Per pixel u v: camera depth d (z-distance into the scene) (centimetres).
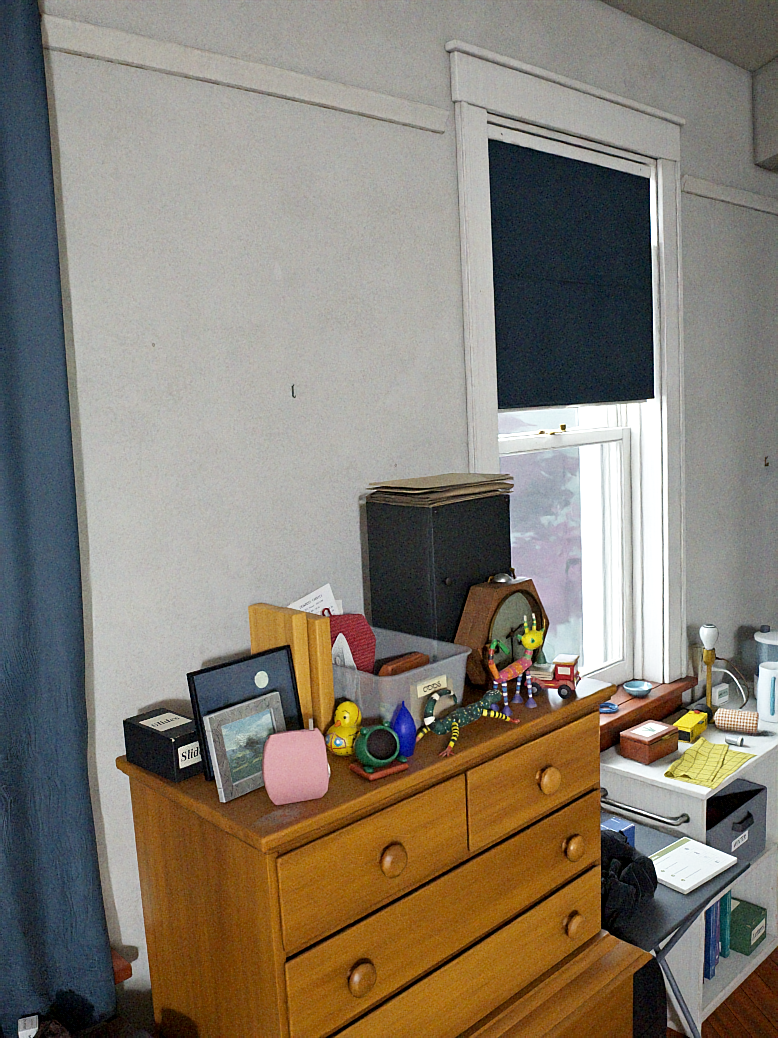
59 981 148.6
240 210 175.6
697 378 298.9
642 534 294.3
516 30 227.4
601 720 265.6
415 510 169.7
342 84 187.5
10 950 140.0
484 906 151.7
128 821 167.1
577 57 245.3
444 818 143.4
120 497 162.4
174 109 164.5
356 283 196.7
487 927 152.7
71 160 152.1
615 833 208.4
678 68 281.0
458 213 216.9
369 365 200.7
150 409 165.3
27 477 143.9
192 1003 143.3
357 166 194.8
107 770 163.7
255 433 181.3
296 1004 124.8
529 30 230.9
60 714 147.1
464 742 146.9
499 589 167.9
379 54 197.0
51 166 141.3
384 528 177.0
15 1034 141.1
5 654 142.1
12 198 140.0
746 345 321.6
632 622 300.0
